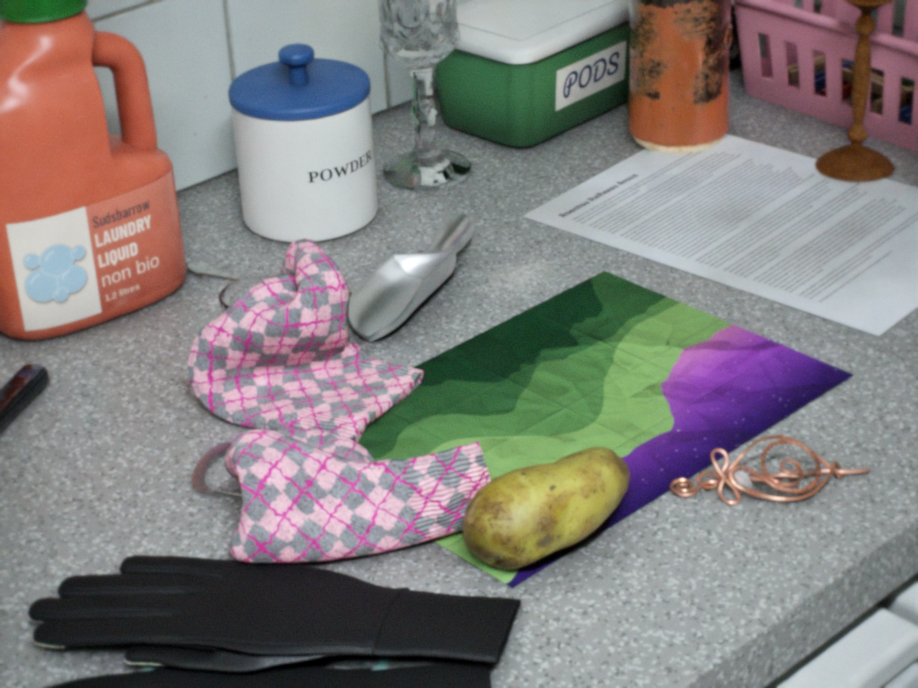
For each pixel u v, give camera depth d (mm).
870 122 1480
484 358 1210
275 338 1135
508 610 966
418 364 1209
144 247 1269
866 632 1048
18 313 1243
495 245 1351
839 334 1217
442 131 1534
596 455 1024
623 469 1028
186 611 967
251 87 1353
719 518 1046
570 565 1015
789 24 1499
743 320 1239
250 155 1347
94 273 1252
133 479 1107
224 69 1443
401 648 935
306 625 952
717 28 1430
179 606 972
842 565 1003
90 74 1203
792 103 1536
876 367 1179
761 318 1240
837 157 1426
